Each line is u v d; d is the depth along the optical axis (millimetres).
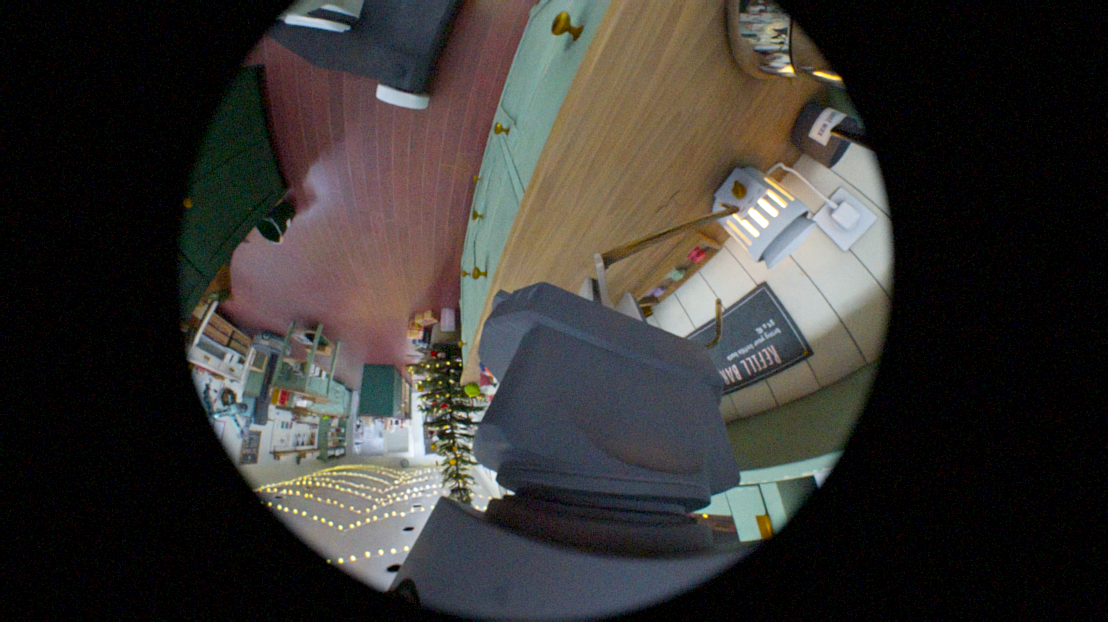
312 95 423
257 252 780
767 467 98
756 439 160
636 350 65
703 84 115
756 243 187
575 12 158
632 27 83
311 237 902
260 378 1444
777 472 85
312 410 2202
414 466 3953
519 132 324
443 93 633
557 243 248
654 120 144
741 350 289
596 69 108
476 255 694
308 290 1210
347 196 823
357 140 649
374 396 2481
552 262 275
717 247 309
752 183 176
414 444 4396
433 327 2019
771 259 174
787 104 117
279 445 1475
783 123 140
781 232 157
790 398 181
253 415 877
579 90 121
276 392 960
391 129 675
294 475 1490
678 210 246
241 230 374
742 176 187
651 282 364
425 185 933
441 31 366
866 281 97
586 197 203
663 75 112
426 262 1349
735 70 100
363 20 260
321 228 890
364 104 552
